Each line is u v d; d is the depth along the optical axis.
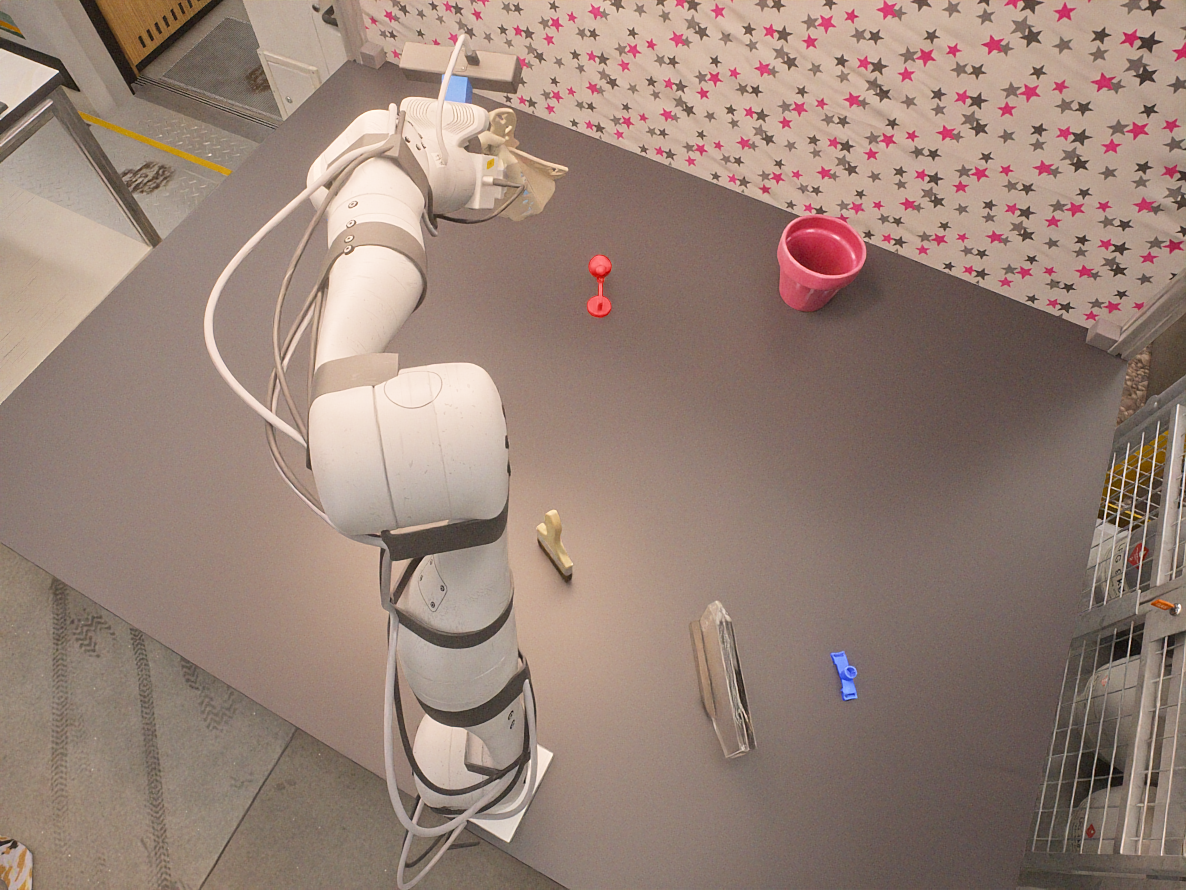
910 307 1.379
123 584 1.112
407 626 0.532
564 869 0.956
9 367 1.975
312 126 1.563
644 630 1.099
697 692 1.060
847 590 1.132
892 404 1.283
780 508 1.191
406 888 0.826
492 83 0.780
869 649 1.092
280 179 1.493
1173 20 0.935
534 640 1.089
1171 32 0.947
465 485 0.417
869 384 1.300
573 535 1.164
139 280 1.371
